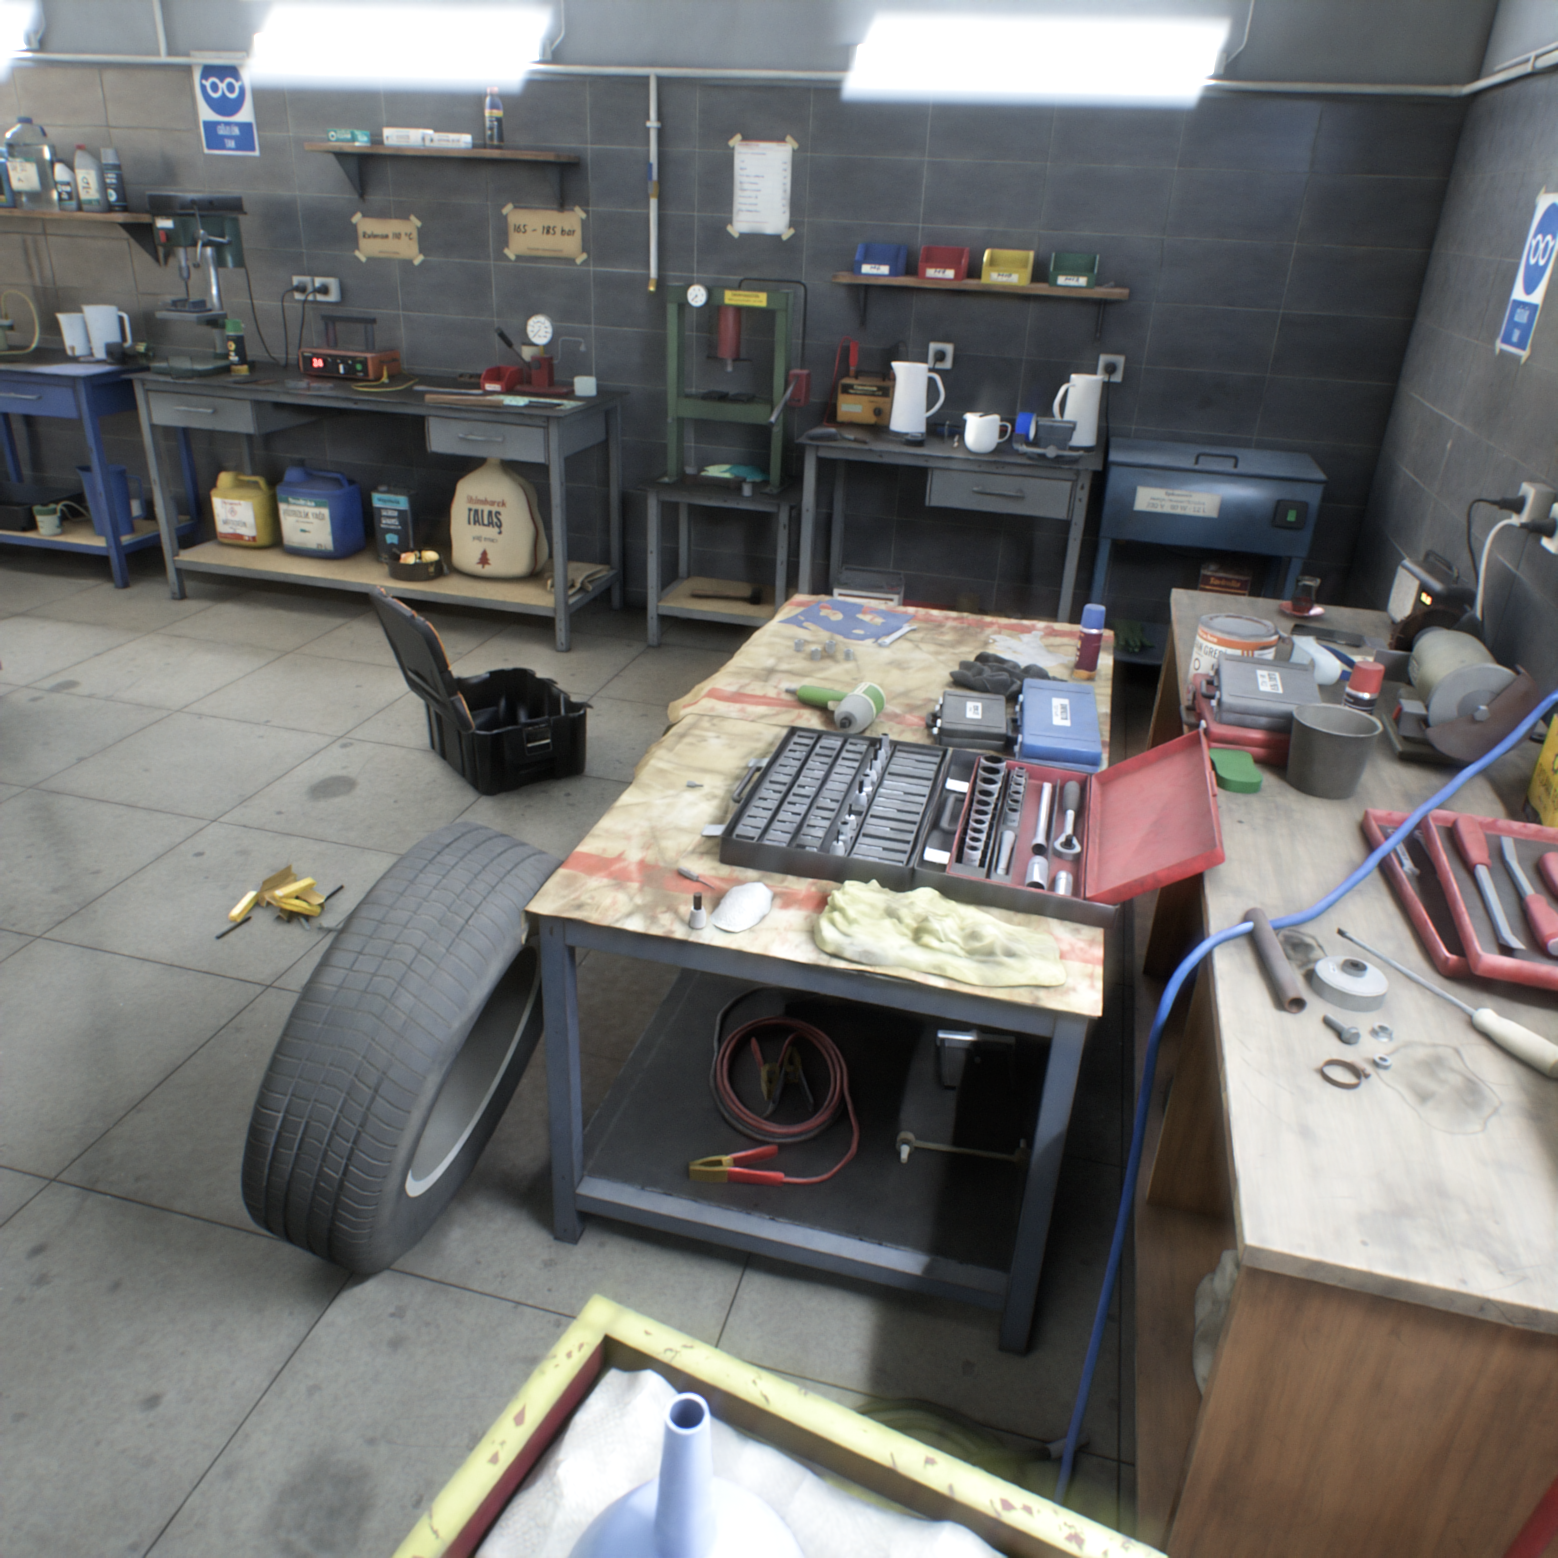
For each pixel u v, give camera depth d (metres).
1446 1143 1.243
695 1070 2.244
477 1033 2.112
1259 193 3.940
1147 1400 1.704
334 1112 1.585
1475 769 1.828
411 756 3.693
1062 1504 1.633
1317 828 1.877
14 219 5.143
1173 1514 1.304
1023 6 3.909
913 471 4.594
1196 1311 1.837
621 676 4.376
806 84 4.164
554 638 4.715
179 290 5.078
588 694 4.207
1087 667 2.650
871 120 4.146
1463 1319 1.097
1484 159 3.446
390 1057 1.593
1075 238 4.132
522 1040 2.156
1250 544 3.886
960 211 4.190
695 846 1.920
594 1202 1.959
